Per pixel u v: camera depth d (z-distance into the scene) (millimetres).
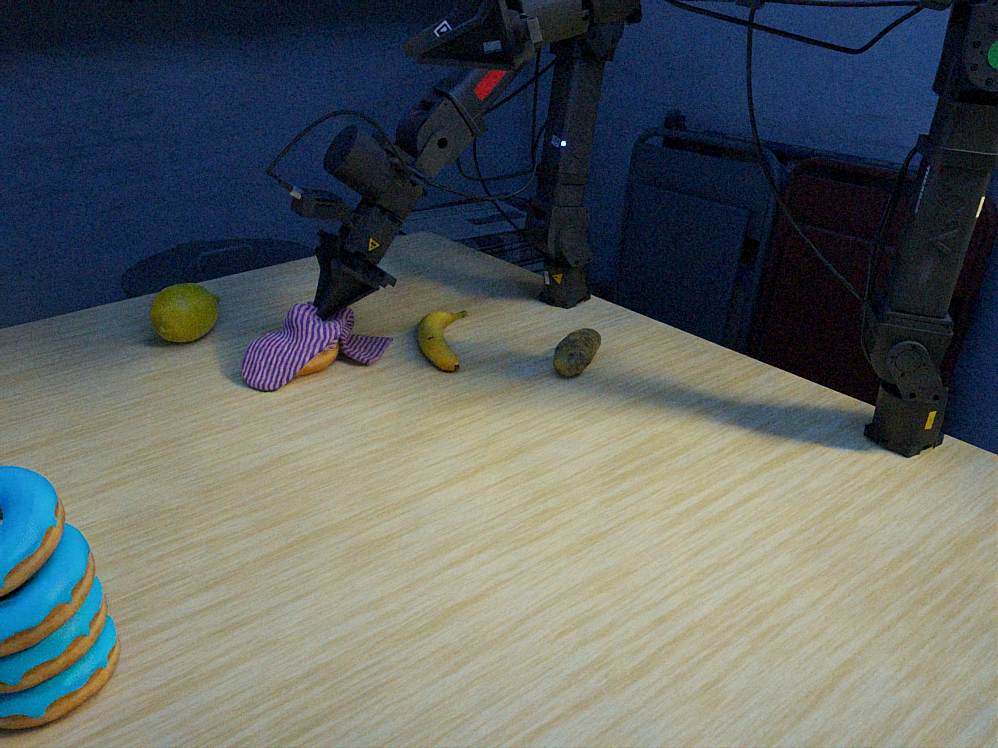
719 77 1839
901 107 1536
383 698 547
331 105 2035
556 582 647
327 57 1987
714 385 941
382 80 2093
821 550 676
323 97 2016
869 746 506
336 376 980
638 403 906
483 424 872
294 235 2097
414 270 1314
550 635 596
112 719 535
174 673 570
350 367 1001
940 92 683
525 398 922
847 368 1590
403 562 673
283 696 550
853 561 662
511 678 561
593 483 769
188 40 1787
